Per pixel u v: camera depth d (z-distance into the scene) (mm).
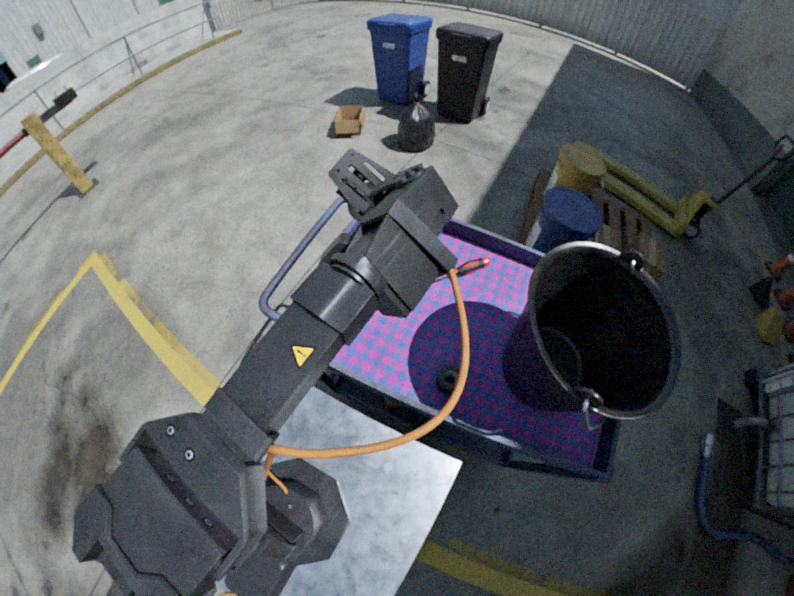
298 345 167
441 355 632
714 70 3788
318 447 506
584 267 492
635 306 461
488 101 2458
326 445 508
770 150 2207
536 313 613
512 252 748
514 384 551
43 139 1490
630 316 476
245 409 148
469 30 1728
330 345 169
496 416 568
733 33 2968
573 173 1461
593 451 522
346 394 1115
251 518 120
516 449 496
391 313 221
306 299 179
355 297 180
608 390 476
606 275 485
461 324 200
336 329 171
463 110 2369
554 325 648
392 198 216
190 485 119
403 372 613
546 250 1383
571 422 556
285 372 159
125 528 96
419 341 647
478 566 941
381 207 211
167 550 97
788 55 1649
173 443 129
